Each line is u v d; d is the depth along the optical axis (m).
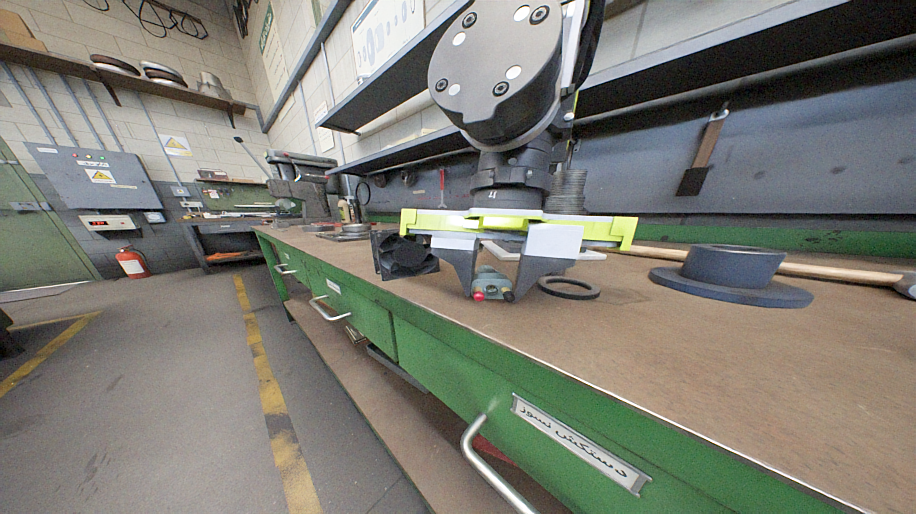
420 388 0.686
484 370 0.182
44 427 0.746
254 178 2.998
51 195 2.021
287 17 1.598
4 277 1.983
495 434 0.198
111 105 2.119
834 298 0.202
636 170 0.537
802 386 0.102
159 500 0.556
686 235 0.524
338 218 2.072
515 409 0.168
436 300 0.201
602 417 0.118
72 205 2.016
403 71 0.777
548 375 0.134
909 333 0.145
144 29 2.141
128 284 2.200
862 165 0.353
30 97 1.850
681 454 0.097
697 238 0.513
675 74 0.391
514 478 0.466
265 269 2.743
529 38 0.084
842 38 0.309
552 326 0.155
